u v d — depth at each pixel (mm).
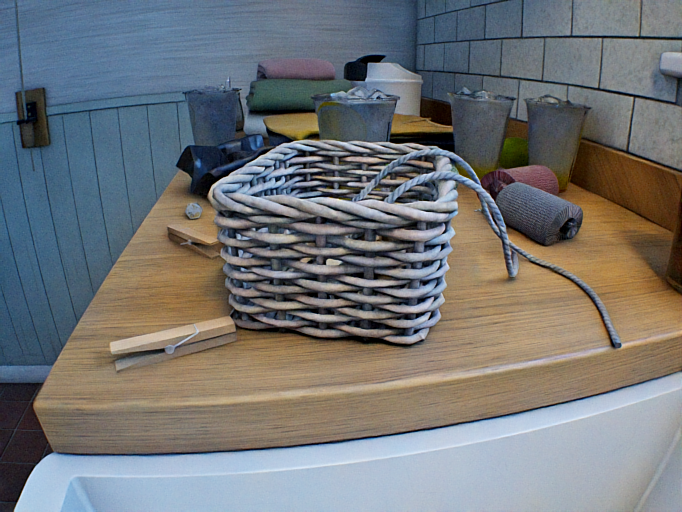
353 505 256
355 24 1265
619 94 535
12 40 1099
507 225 469
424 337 273
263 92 930
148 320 296
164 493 231
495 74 871
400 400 245
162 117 1277
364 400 240
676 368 286
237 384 238
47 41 1125
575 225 421
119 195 1343
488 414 262
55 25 1112
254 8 1204
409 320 264
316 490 246
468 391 251
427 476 256
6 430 1285
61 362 247
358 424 247
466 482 265
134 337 251
